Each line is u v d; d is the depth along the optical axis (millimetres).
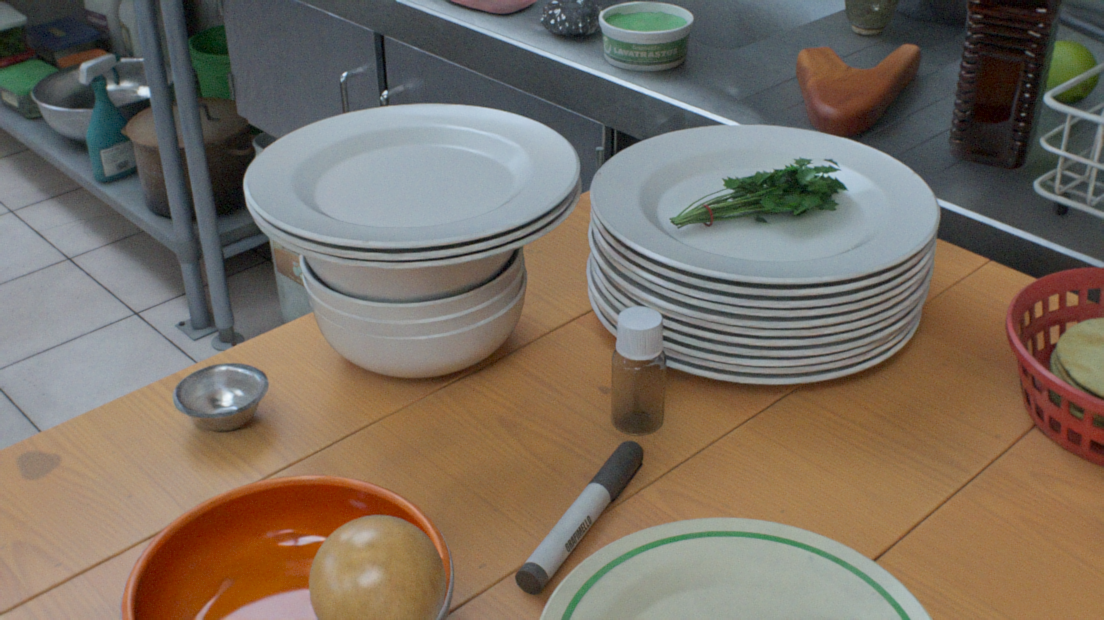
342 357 920
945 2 1485
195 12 3414
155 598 666
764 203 903
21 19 3166
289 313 2514
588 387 885
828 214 923
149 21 2268
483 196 843
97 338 2598
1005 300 978
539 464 814
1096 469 802
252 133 2879
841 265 830
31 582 723
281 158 870
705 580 663
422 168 882
